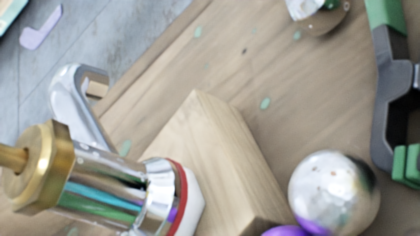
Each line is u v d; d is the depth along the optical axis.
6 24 3.510
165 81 0.540
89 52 2.819
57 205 0.355
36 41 3.268
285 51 0.444
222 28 0.505
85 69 0.451
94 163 0.360
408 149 0.325
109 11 2.803
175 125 0.443
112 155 0.375
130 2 2.691
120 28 2.683
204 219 0.391
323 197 0.326
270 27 0.463
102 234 0.537
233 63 0.481
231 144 0.410
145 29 2.533
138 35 2.558
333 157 0.334
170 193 0.378
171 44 0.552
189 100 0.440
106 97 0.602
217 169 0.397
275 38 0.456
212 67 0.499
